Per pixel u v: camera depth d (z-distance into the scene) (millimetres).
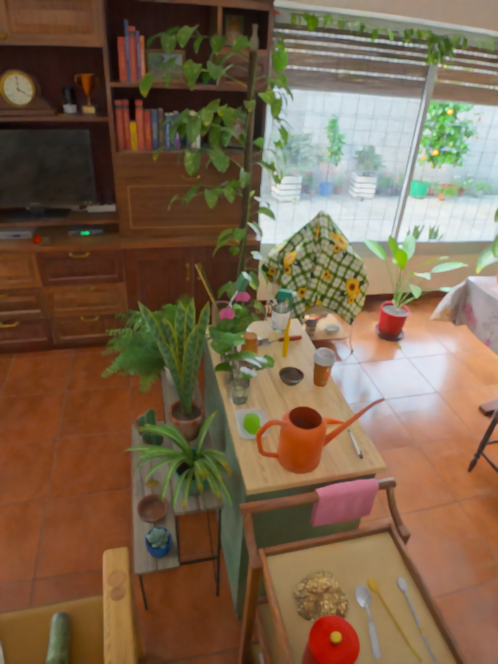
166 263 2652
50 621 1109
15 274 2464
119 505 1908
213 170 2497
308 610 881
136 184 2440
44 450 2139
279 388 1433
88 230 2573
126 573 1073
